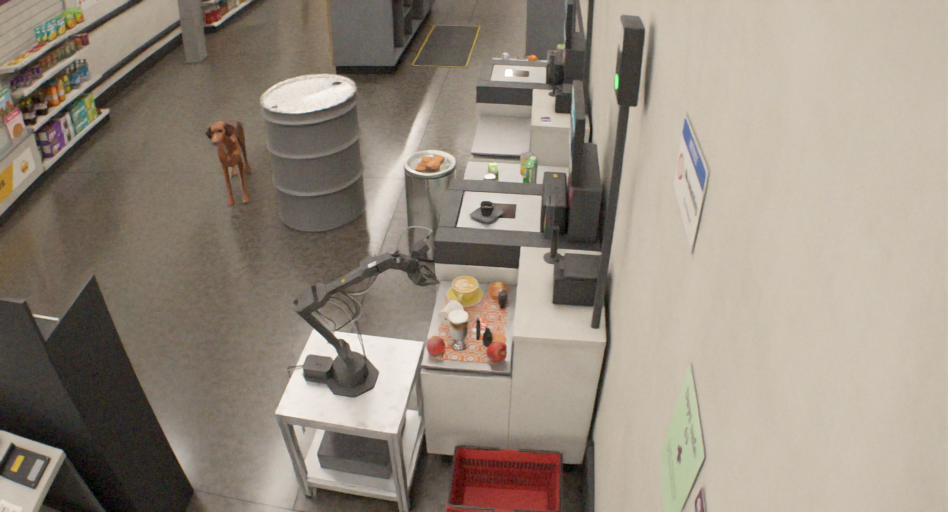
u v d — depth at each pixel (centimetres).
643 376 165.8
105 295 382.0
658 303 154.0
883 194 49.2
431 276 235.1
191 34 700.1
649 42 180.2
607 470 213.5
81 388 190.5
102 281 393.3
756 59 85.3
